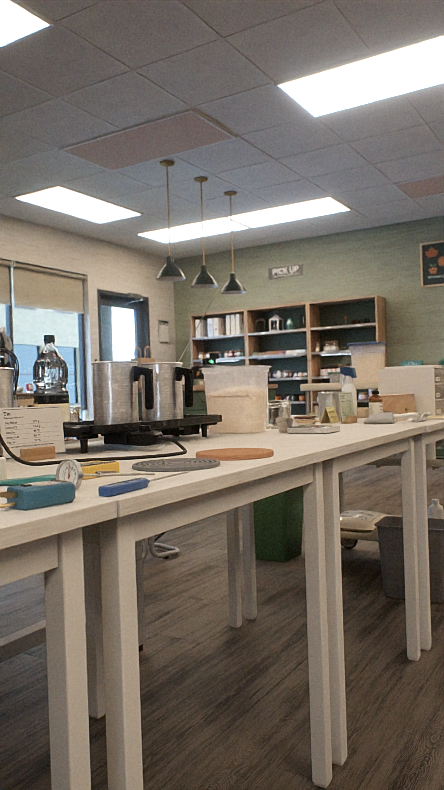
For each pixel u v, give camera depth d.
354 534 3.062
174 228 7.498
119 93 4.115
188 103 4.291
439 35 3.526
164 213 6.904
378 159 5.473
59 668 0.787
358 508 4.692
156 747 1.617
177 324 9.262
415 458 2.157
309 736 1.645
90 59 3.687
